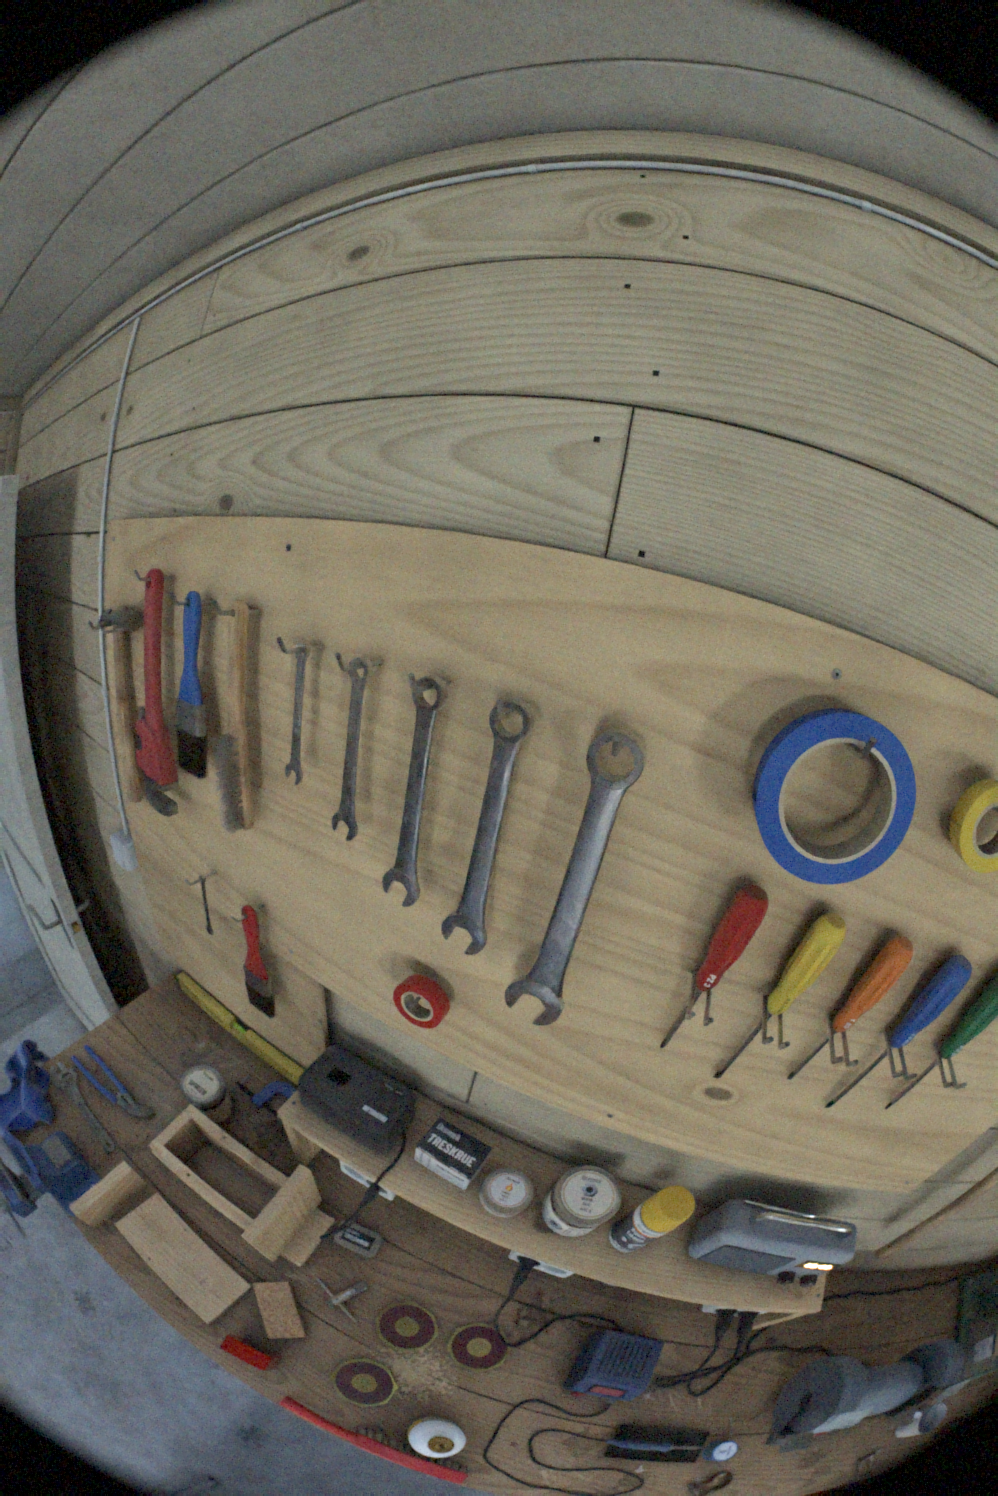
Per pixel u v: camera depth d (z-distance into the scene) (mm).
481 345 328
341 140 204
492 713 359
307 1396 257
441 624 392
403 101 151
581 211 244
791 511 282
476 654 388
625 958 414
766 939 353
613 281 266
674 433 298
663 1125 463
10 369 540
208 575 496
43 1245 556
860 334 204
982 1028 246
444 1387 326
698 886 366
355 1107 574
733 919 331
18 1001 1381
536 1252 456
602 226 245
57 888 829
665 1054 429
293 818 545
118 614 568
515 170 235
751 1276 389
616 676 347
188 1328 303
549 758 388
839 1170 379
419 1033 579
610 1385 303
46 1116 520
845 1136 364
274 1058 844
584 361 303
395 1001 511
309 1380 290
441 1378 343
